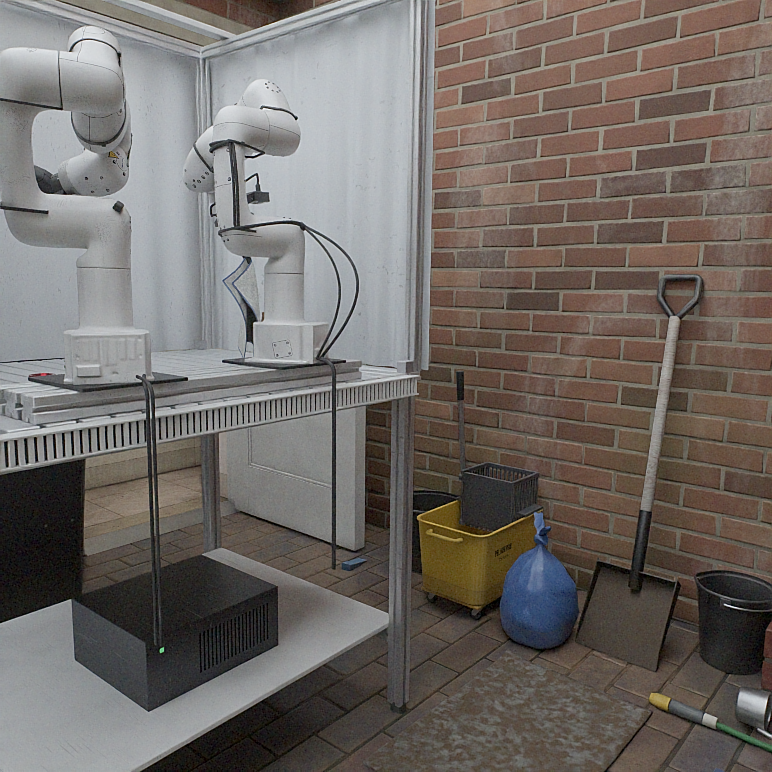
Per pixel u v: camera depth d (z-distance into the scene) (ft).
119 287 3.543
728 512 6.942
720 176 6.680
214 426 3.790
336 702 5.847
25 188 3.301
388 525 9.976
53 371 5.058
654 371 7.286
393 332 5.616
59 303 5.891
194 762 5.089
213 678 4.809
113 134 3.771
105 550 9.066
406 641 5.654
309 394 4.319
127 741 4.146
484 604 7.268
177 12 9.099
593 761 5.110
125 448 3.378
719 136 6.658
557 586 6.657
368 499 10.181
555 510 8.195
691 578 7.253
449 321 8.916
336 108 5.704
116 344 3.440
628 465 7.560
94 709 4.452
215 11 9.549
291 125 4.398
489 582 7.231
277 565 8.672
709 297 6.858
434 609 7.554
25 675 4.824
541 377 8.140
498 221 8.308
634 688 6.108
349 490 9.007
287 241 4.401
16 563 6.649
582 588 8.080
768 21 6.300
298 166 6.052
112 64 3.281
